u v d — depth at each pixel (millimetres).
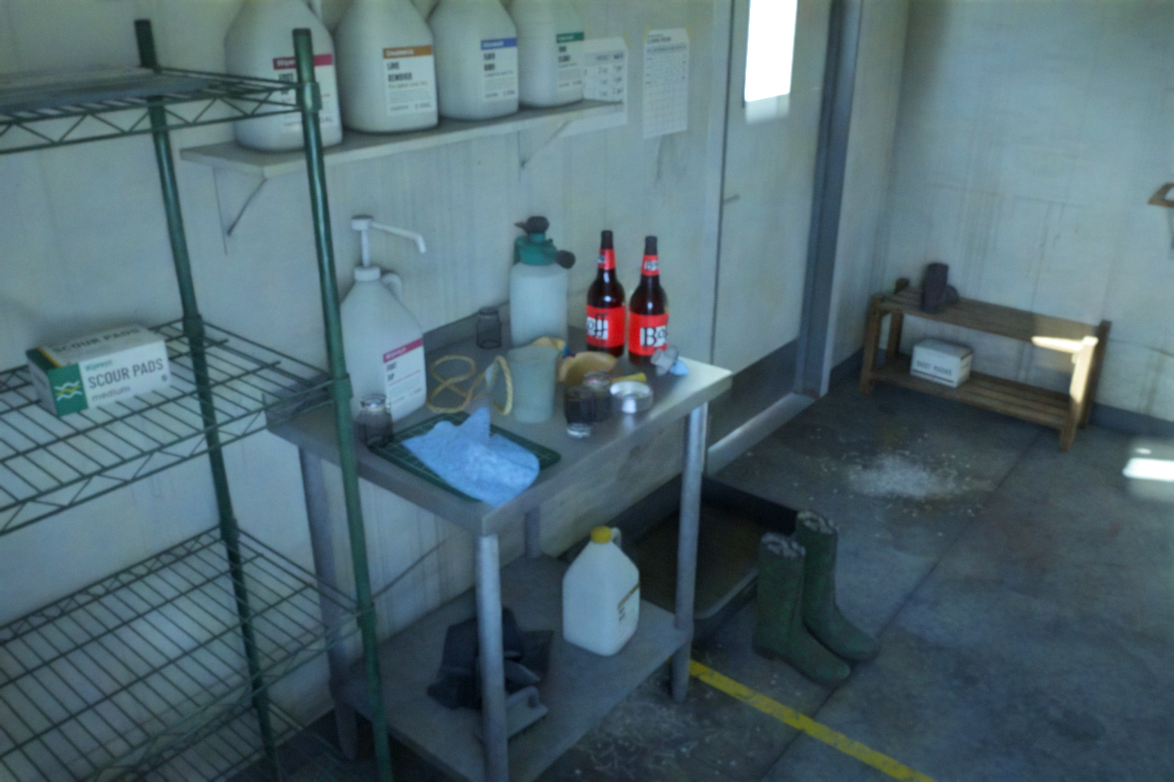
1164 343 3569
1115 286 3616
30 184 1416
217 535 1849
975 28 3637
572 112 1965
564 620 2225
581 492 2821
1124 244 3549
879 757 2224
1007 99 3647
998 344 3976
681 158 2773
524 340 2098
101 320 1557
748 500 3107
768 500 3058
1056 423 3602
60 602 1627
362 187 1905
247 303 1768
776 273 3677
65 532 1602
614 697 2087
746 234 3409
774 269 3655
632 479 3032
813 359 3997
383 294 1755
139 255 1580
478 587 1634
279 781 2094
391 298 1767
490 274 2266
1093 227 3599
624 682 2122
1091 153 3521
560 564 2538
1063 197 3633
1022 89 3601
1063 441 3604
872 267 4170
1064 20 3435
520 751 1934
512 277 2069
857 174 3786
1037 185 3679
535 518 2523
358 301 1739
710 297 3108
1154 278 3520
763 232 3506
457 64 1812
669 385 1976
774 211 3531
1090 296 3685
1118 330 3659
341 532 2106
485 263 2243
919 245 4056
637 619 2264
